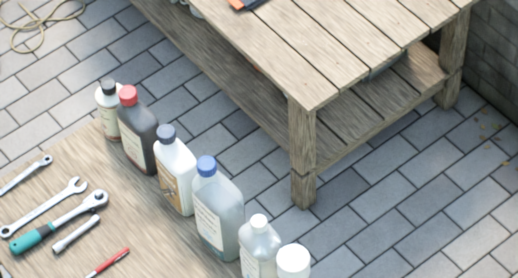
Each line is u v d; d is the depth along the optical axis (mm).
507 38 3748
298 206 3818
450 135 3963
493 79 3937
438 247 3722
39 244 2784
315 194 3795
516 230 3748
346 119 3779
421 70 3879
